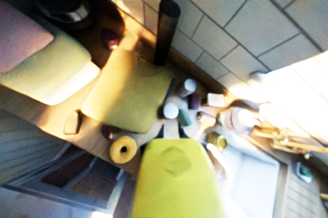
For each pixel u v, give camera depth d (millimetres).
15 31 174
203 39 278
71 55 239
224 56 290
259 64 255
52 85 226
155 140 135
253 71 280
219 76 367
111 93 289
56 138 765
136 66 332
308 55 192
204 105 419
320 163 506
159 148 118
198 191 71
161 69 355
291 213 470
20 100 275
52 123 286
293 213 474
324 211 536
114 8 345
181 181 78
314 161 521
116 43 368
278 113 370
